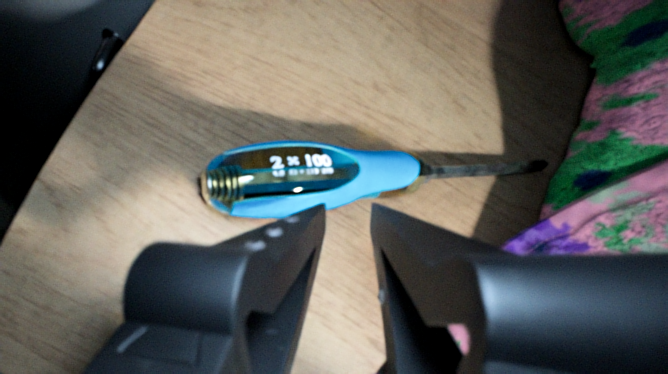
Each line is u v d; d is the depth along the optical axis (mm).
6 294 136
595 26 142
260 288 51
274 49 153
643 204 134
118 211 142
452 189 158
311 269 89
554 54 168
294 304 83
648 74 128
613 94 134
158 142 145
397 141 156
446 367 61
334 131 153
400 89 158
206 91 148
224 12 151
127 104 145
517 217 161
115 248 141
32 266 138
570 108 167
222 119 148
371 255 152
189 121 147
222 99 149
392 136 156
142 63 146
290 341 77
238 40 151
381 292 81
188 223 145
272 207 122
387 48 159
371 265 152
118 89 145
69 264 139
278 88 152
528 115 165
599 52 140
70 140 142
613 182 136
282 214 128
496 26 166
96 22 221
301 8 155
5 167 848
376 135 155
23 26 276
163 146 145
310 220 83
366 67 157
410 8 161
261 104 150
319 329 148
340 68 155
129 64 146
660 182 131
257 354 78
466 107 162
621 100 132
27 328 136
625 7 136
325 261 149
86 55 277
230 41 151
